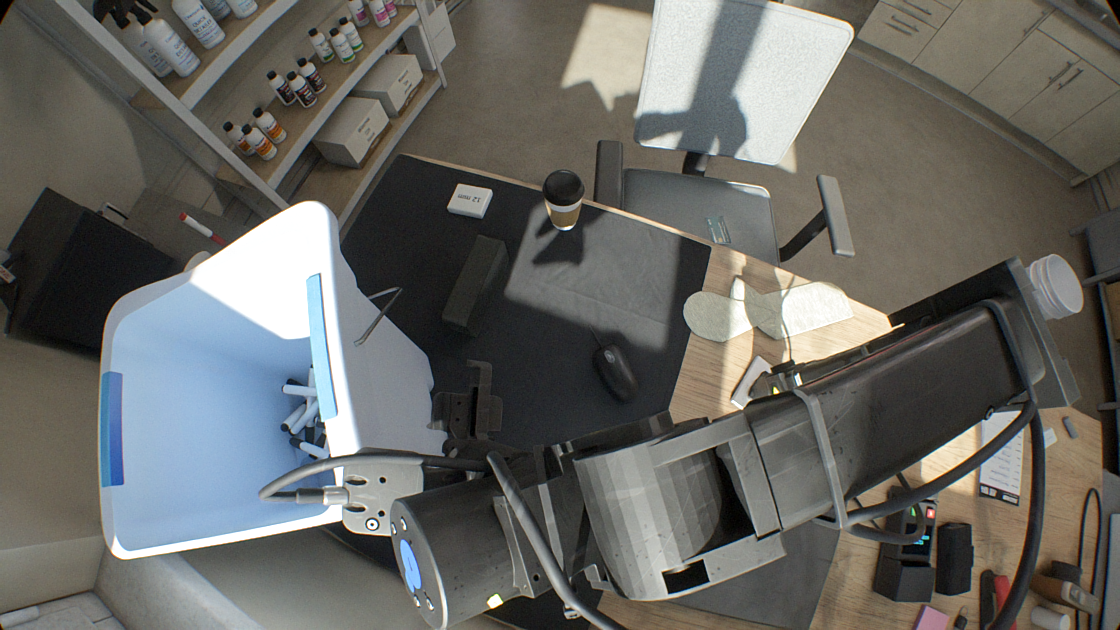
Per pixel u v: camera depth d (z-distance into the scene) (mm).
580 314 613
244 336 390
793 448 129
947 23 1364
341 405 243
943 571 438
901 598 400
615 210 671
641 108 835
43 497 222
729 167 1584
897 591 405
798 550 470
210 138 783
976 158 1651
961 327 131
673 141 913
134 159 785
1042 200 1565
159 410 301
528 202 679
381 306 627
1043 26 1057
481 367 278
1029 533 84
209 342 370
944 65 1573
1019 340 124
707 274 631
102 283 545
